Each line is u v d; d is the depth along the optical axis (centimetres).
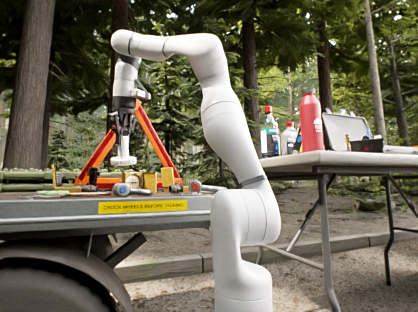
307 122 90.9
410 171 100.2
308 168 103.1
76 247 62.7
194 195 70.1
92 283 57.7
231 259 36.5
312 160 77.9
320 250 223.3
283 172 133.3
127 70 78.6
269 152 109.3
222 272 37.9
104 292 59.2
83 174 97.0
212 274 179.9
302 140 92.6
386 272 155.1
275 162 95.0
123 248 72.7
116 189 65.3
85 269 52.4
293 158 85.9
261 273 38.4
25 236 64.8
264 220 38.4
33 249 51.6
